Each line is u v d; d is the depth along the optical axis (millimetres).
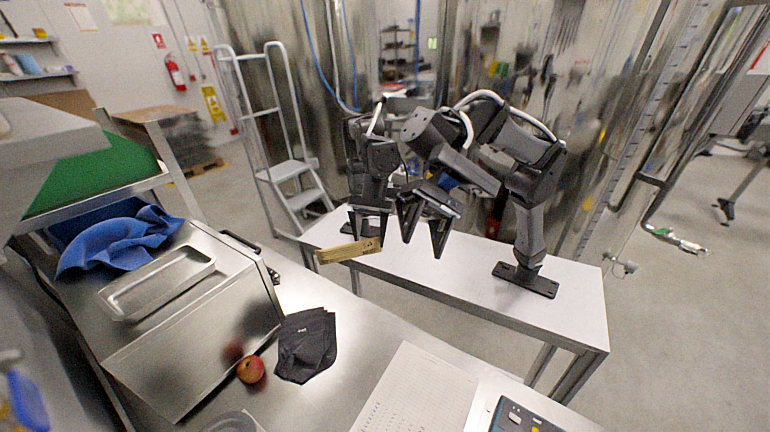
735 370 1486
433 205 446
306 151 2560
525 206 633
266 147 2677
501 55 1062
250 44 2117
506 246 1011
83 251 649
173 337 538
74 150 305
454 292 844
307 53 2129
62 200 718
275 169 2416
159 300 535
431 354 718
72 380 584
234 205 3304
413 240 1068
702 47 893
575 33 912
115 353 466
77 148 307
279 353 741
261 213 3116
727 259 2165
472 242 1040
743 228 2469
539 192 591
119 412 585
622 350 1607
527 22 963
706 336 1652
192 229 771
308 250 1117
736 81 902
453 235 1081
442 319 1843
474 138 460
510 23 997
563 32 924
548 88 1023
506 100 1121
